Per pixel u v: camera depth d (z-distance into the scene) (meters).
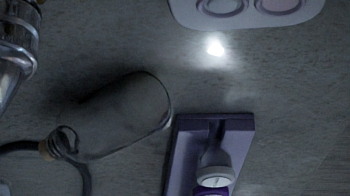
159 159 0.667
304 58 0.525
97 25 0.481
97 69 0.529
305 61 0.529
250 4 0.453
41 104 0.570
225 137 0.600
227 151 0.623
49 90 0.552
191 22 0.469
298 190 0.743
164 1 0.461
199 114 0.593
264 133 0.628
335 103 0.585
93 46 0.502
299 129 0.624
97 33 0.489
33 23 0.218
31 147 0.623
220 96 0.570
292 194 0.752
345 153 3.090
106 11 0.468
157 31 0.490
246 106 0.586
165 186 0.711
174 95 0.566
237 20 0.468
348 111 0.598
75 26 0.481
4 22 0.210
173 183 0.678
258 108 0.589
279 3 0.452
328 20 0.484
